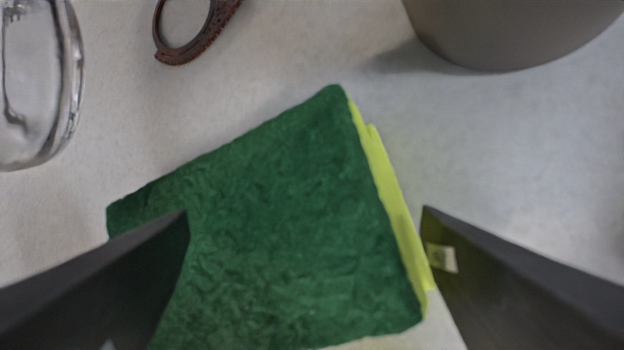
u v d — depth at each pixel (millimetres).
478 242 70
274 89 148
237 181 98
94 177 197
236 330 92
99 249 68
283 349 86
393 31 128
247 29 159
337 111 86
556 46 89
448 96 116
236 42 161
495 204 106
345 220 82
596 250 94
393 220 88
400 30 126
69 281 56
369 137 103
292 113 94
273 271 89
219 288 96
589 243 95
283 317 87
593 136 98
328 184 85
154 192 113
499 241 70
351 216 81
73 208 203
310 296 84
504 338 63
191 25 176
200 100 167
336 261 82
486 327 68
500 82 110
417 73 122
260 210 93
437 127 117
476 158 110
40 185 221
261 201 92
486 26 80
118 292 66
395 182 116
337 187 84
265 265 90
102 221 189
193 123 167
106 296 63
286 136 93
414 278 84
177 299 102
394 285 75
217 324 95
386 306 76
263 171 94
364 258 79
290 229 88
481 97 112
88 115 207
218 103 162
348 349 121
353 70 133
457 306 78
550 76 104
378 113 126
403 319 74
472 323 73
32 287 54
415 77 122
